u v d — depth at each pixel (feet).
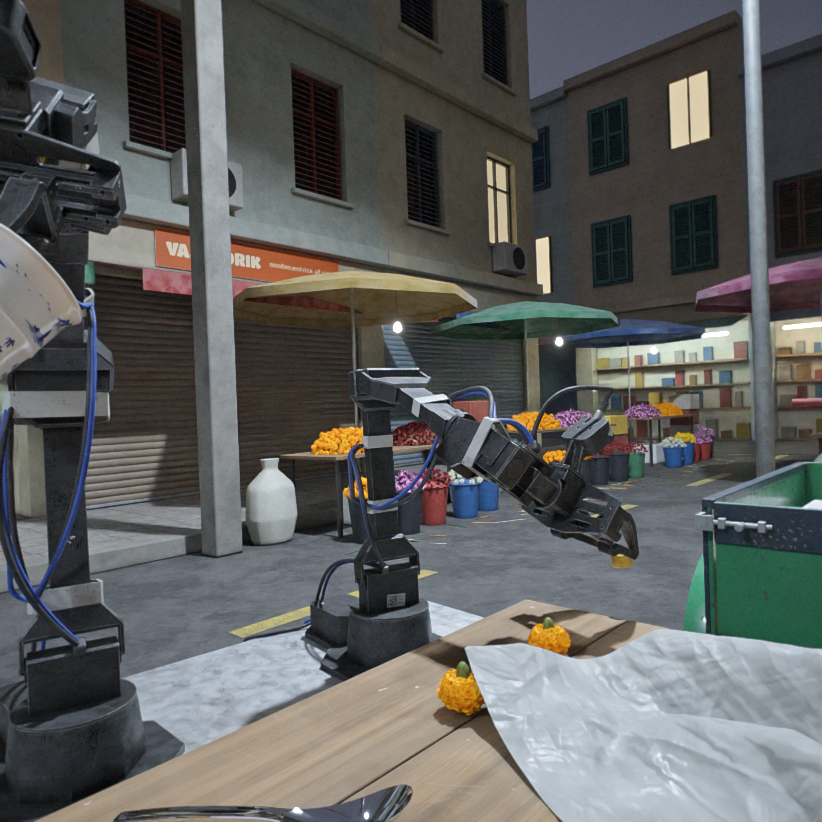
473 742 1.625
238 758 1.591
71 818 1.377
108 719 2.198
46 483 2.376
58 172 1.477
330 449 17.622
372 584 3.178
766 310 12.987
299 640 3.582
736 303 24.525
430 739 1.648
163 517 18.791
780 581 4.729
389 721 1.750
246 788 1.463
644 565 13.051
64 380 2.303
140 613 11.100
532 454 2.388
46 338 1.315
